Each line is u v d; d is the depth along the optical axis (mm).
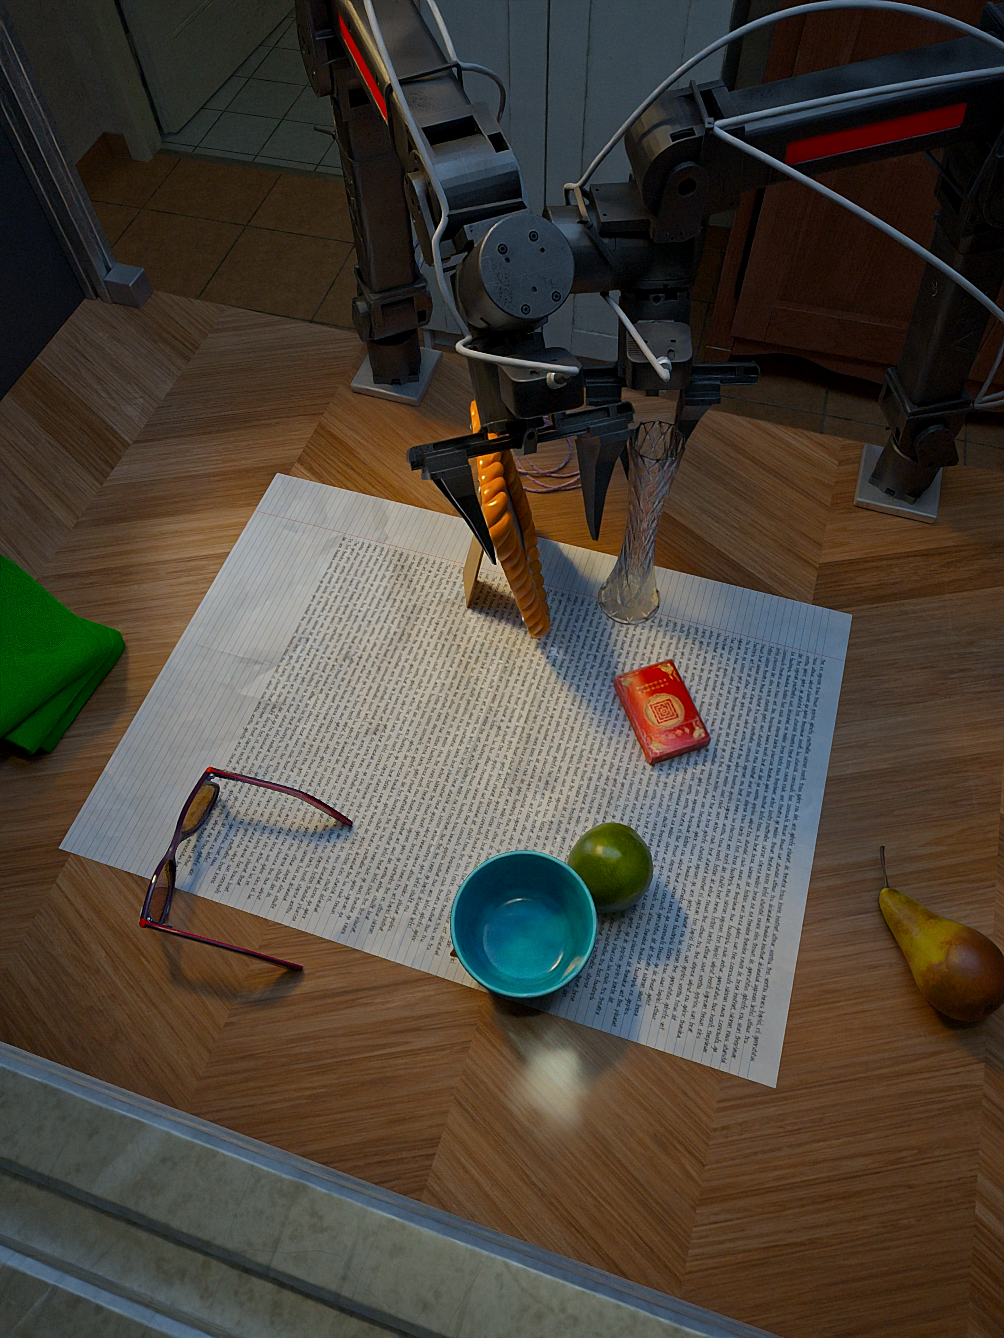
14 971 755
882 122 607
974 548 958
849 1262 646
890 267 1777
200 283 2443
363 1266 140
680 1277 644
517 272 556
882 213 1692
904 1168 675
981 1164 676
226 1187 146
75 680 846
